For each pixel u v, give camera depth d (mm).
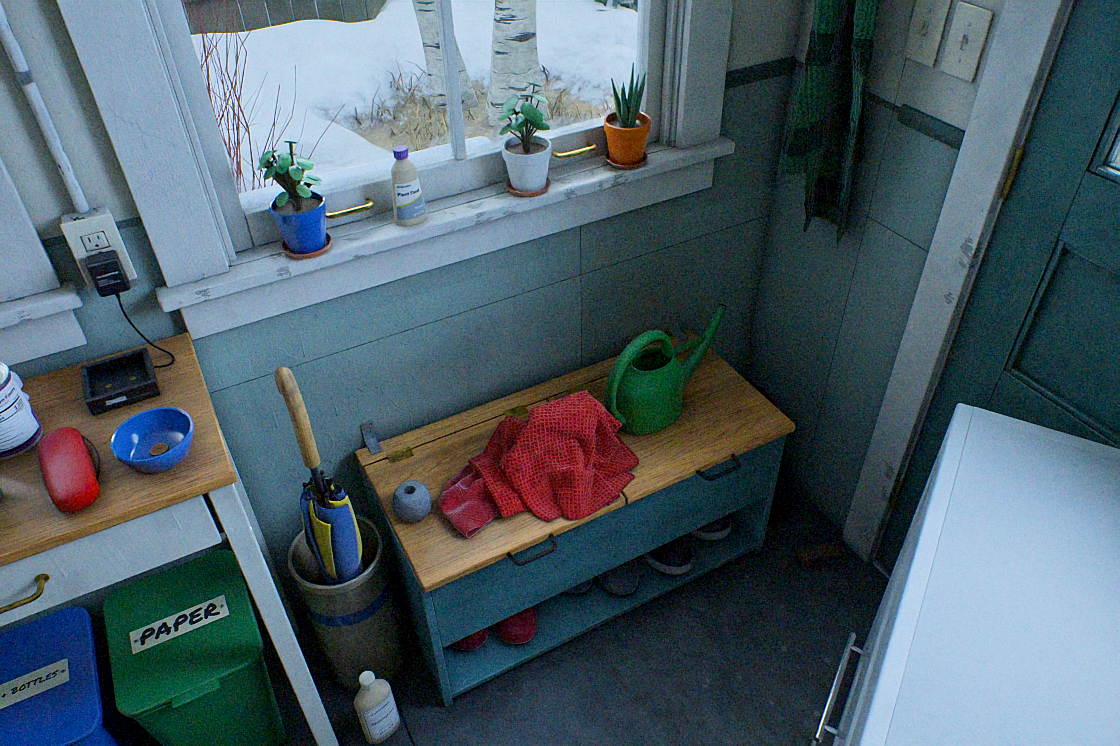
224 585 1608
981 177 1427
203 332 1440
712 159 1778
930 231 1585
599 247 1789
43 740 1379
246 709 1574
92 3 1095
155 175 1254
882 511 1947
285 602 1867
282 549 1844
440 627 1624
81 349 1371
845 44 1544
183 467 1176
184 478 1160
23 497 1139
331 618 1632
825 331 1950
